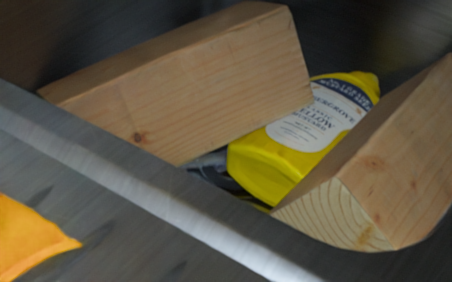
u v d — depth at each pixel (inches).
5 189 14.12
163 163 14.33
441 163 19.02
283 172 21.47
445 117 19.71
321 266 12.65
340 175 16.82
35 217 11.40
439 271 12.64
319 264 12.68
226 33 20.26
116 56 22.03
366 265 12.69
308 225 18.46
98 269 12.81
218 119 21.31
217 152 24.78
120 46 24.55
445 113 19.77
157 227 13.51
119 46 24.50
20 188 14.15
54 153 14.77
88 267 12.84
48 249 11.60
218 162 23.94
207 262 12.98
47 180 14.31
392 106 19.92
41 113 15.35
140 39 25.30
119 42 24.40
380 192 17.34
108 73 20.38
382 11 24.22
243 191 23.47
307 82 21.92
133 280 12.67
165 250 13.14
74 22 22.06
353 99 23.64
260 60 20.99
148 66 19.80
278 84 21.57
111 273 12.76
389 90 26.14
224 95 21.04
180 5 26.31
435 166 18.83
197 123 21.09
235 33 20.32
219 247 13.18
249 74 21.05
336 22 25.69
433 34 23.55
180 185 13.92
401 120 18.59
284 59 21.27
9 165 14.60
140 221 13.61
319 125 22.61
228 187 23.63
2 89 15.94
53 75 22.43
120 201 13.95
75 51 22.75
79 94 19.50
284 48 21.11
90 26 22.77
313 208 17.92
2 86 16.02
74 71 23.18
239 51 20.60
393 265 12.71
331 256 12.81
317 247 12.94
